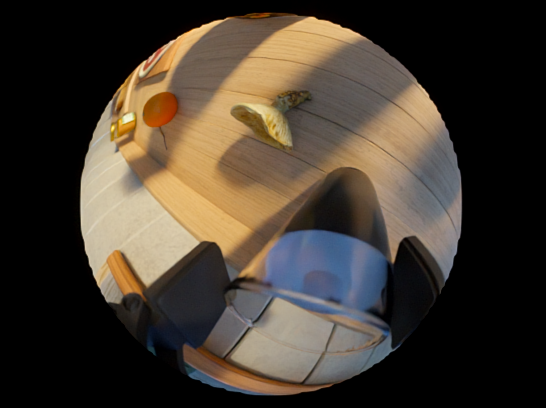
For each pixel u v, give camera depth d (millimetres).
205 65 137
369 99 93
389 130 97
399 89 69
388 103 85
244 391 269
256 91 135
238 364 98
